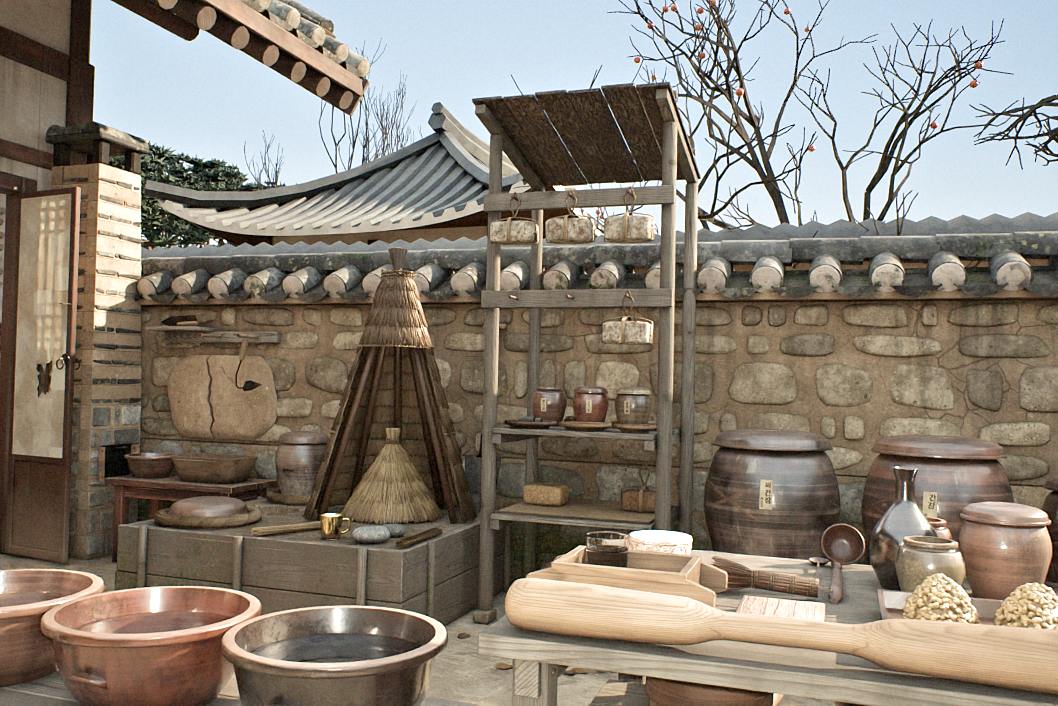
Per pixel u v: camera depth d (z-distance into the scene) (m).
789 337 3.992
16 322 4.821
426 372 4.122
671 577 1.460
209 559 3.528
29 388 4.755
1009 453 3.696
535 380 4.256
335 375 4.735
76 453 4.794
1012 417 3.697
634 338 3.384
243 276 5.007
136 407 5.059
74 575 2.166
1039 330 3.674
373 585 3.286
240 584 3.461
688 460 4.004
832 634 1.264
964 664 1.190
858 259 3.956
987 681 1.190
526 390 4.389
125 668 1.675
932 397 3.786
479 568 3.725
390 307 3.997
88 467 4.760
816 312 3.949
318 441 4.458
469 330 4.512
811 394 3.960
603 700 1.976
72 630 1.687
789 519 3.372
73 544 4.782
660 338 3.502
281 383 4.850
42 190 4.767
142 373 5.172
